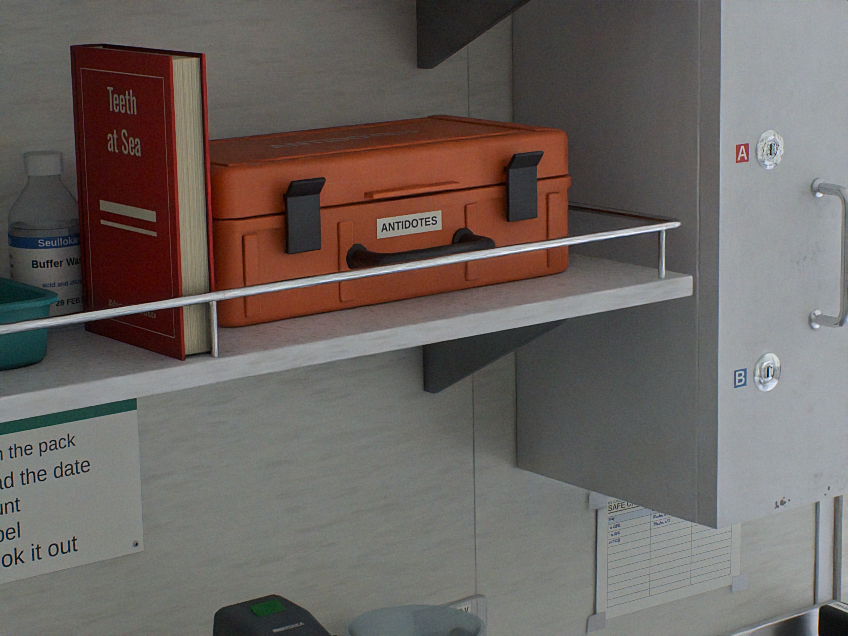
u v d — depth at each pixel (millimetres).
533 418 2113
